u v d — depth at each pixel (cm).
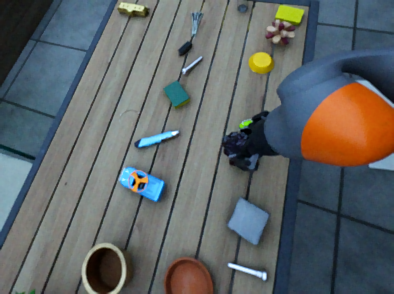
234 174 87.3
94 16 233.4
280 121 52.4
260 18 111.2
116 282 81.1
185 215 85.2
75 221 91.8
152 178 88.1
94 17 232.8
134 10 124.2
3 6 210.4
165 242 83.1
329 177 142.4
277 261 75.6
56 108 199.8
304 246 131.9
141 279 80.2
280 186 82.9
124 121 104.3
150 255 82.4
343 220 133.1
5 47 218.6
